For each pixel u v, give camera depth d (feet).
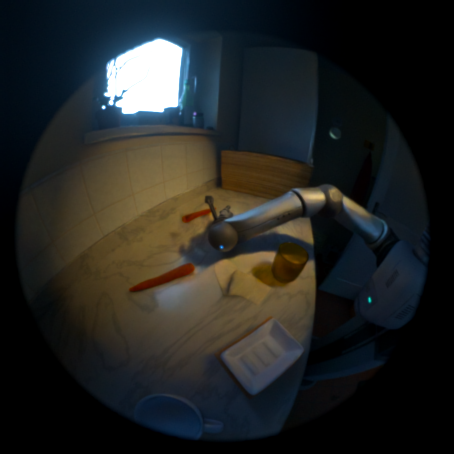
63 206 0.674
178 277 1.052
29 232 0.392
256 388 0.389
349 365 0.768
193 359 0.607
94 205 0.968
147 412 0.238
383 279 0.619
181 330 0.752
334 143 3.326
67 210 0.720
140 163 1.285
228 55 1.365
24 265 0.341
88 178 0.823
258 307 0.913
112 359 0.483
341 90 1.934
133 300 0.872
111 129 0.776
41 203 0.466
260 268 1.217
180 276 1.057
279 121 2.526
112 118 0.830
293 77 1.641
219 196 2.557
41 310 0.435
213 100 1.975
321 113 2.934
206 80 1.722
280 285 1.067
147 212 1.590
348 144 3.048
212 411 0.347
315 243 5.113
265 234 1.644
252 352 0.602
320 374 1.138
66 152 0.541
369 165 2.720
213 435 0.206
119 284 0.960
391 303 0.456
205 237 1.545
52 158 0.443
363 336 0.883
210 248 1.405
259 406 0.364
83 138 0.612
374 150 2.528
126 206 1.322
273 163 2.143
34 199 0.393
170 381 0.474
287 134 2.632
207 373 0.543
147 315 0.799
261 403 0.379
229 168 2.557
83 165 0.730
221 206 2.204
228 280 1.095
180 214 1.946
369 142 2.474
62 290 0.707
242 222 0.991
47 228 0.562
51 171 0.480
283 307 0.904
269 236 1.615
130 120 1.157
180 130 1.516
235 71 1.853
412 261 0.367
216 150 2.573
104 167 0.930
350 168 3.462
